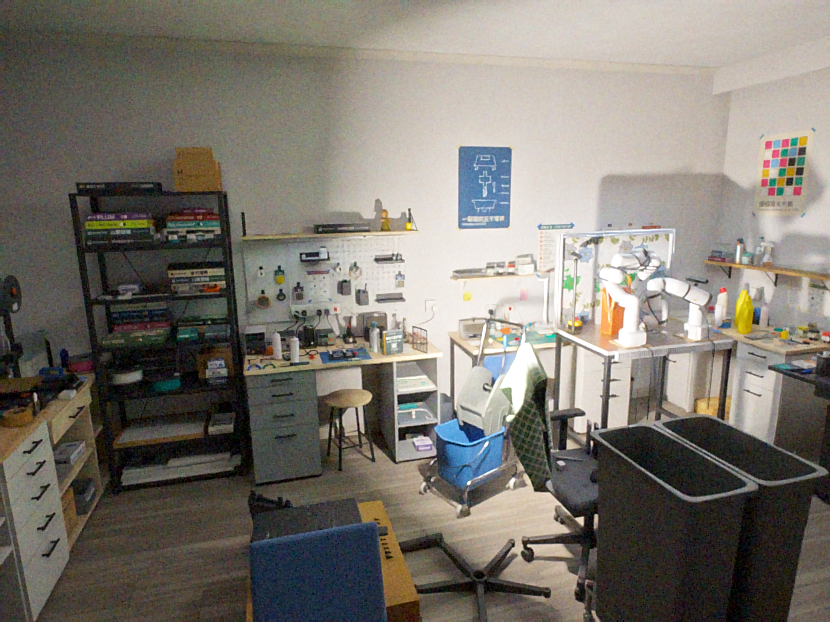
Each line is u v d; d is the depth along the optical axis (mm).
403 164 3764
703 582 1655
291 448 3337
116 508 3134
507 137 3927
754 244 4250
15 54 3058
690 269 4587
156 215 3412
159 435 3352
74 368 3269
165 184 3391
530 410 2198
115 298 3126
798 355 3491
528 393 2226
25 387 2728
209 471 3427
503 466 3146
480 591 2340
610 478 1923
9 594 2186
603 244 3572
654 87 4164
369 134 3663
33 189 3208
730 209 4446
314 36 3225
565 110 4006
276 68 3431
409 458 3589
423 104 3721
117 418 3588
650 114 4200
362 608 1829
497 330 4094
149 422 3549
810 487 1705
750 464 1969
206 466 3434
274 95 3458
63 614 2334
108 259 3388
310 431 3349
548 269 4224
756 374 3680
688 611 1671
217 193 3104
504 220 4047
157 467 3390
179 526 2950
